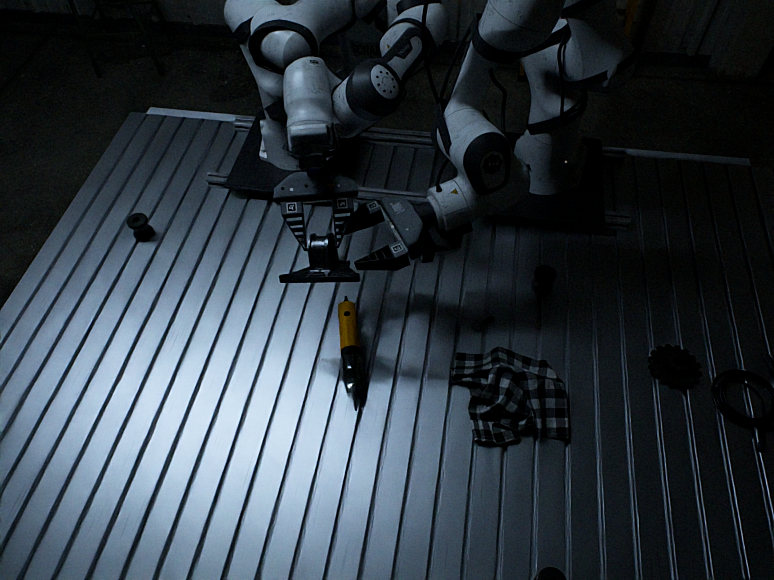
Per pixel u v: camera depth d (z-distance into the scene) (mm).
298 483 1075
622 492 1049
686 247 1360
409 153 1572
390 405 1170
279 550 1011
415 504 1047
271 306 1301
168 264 1379
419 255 1044
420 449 1104
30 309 1317
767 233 1379
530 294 1298
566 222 1372
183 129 1656
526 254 1363
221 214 1482
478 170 1000
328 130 1049
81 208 1491
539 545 1003
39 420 1168
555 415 1120
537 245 1377
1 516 1060
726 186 1466
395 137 1566
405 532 1021
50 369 1228
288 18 1193
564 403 1119
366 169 1542
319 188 1065
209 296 1337
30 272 1377
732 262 1331
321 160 1000
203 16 3160
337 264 1099
